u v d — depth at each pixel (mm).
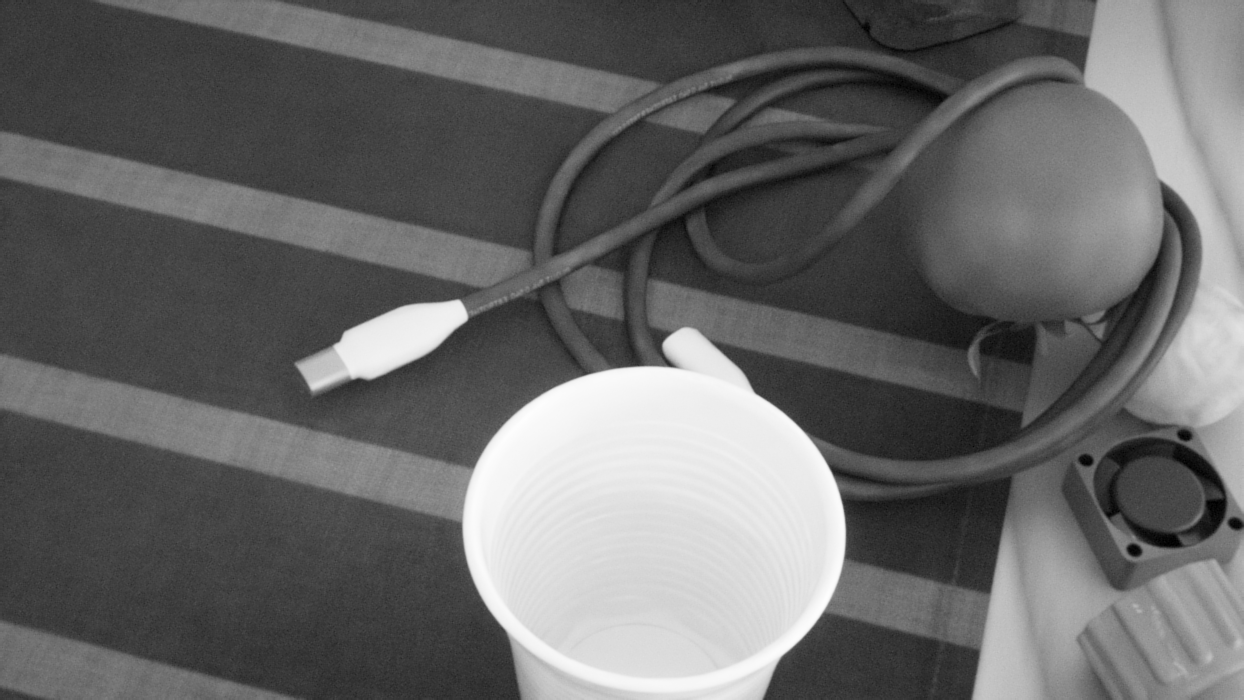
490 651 438
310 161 522
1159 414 465
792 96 543
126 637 437
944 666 440
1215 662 408
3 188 513
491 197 517
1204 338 455
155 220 509
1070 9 567
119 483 461
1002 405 483
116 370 480
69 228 506
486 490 376
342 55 546
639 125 534
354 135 528
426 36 552
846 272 506
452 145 528
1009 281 442
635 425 400
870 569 454
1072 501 465
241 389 478
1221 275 511
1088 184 437
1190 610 413
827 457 460
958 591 451
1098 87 550
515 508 394
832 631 444
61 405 474
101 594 444
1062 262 437
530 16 558
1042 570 457
